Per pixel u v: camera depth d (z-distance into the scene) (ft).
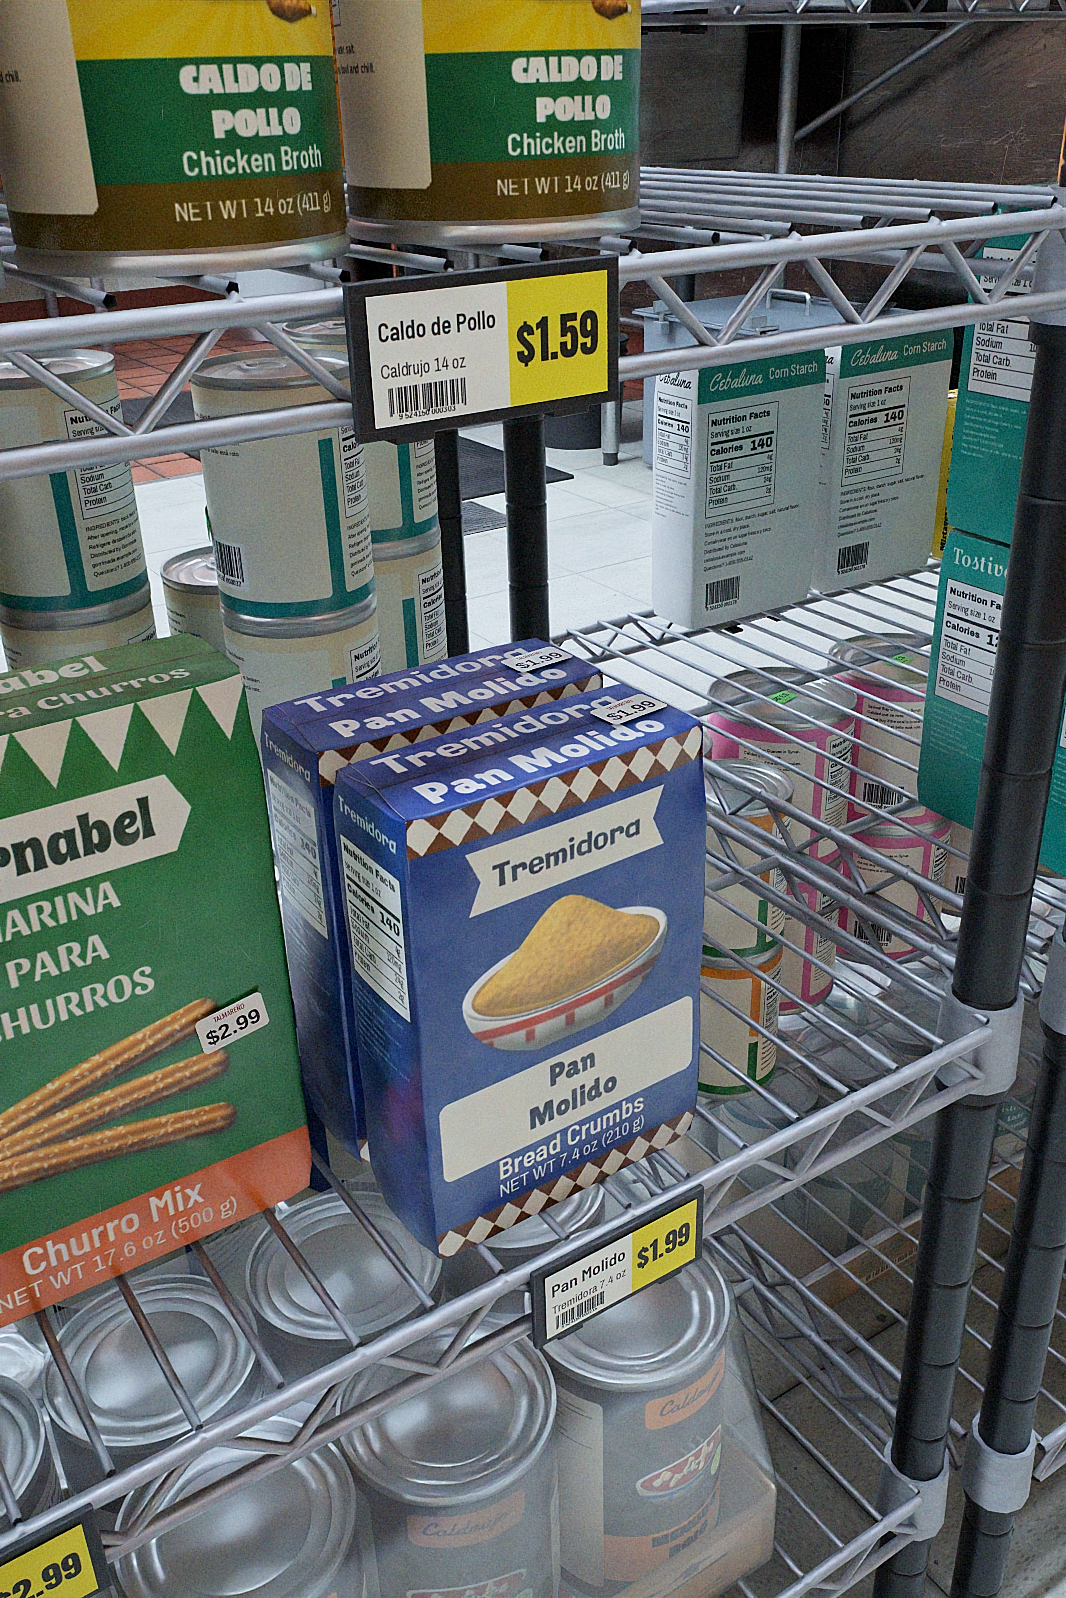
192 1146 1.446
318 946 1.489
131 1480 1.262
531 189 1.068
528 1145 1.468
